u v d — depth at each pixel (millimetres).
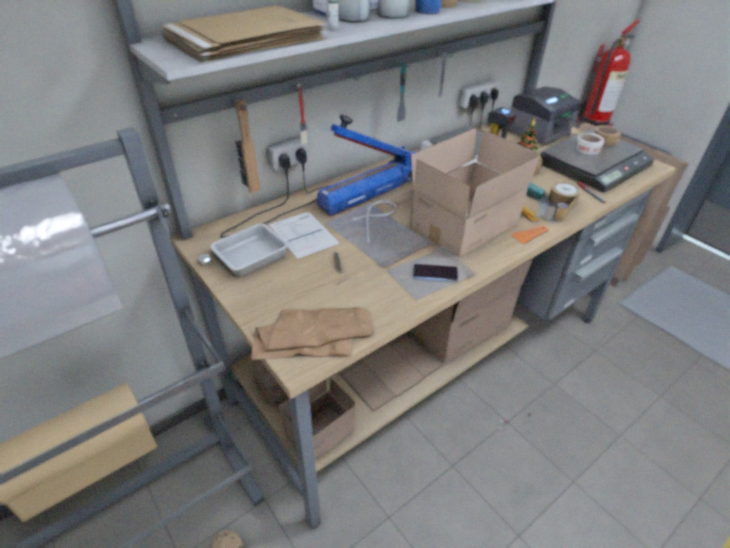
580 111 2776
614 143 1992
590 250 1988
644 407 2173
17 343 1463
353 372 2005
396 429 2073
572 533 1763
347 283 1420
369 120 1850
